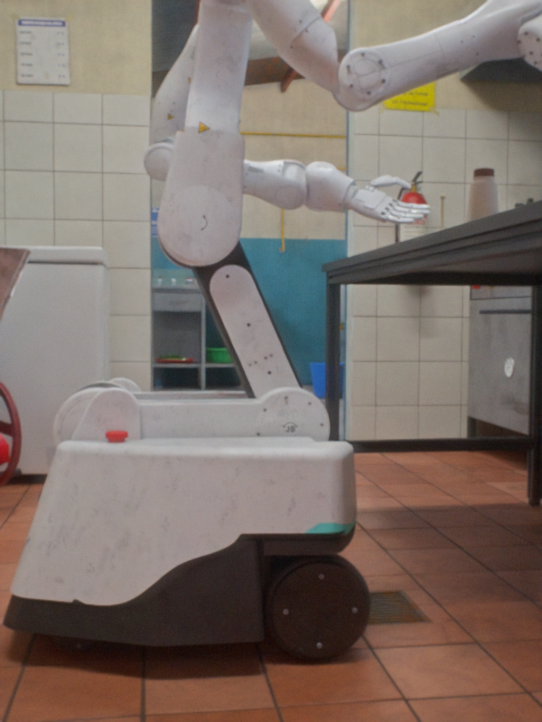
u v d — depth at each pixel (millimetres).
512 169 3804
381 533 2322
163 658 1469
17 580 1445
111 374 3599
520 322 3191
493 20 1377
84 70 3517
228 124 1525
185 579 1382
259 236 7267
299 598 1424
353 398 3757
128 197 3568
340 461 1409
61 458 1457
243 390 6832
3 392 2594
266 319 1580
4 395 2591
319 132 7291
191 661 1454
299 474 1398
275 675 1398
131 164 3562
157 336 7173
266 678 1392
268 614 1429
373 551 2144
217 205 1523
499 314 3382
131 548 1393
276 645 1528
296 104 7250
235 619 1382
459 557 2098
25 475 3139
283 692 1335
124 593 1383
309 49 1355
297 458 1399
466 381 3828
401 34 3700
